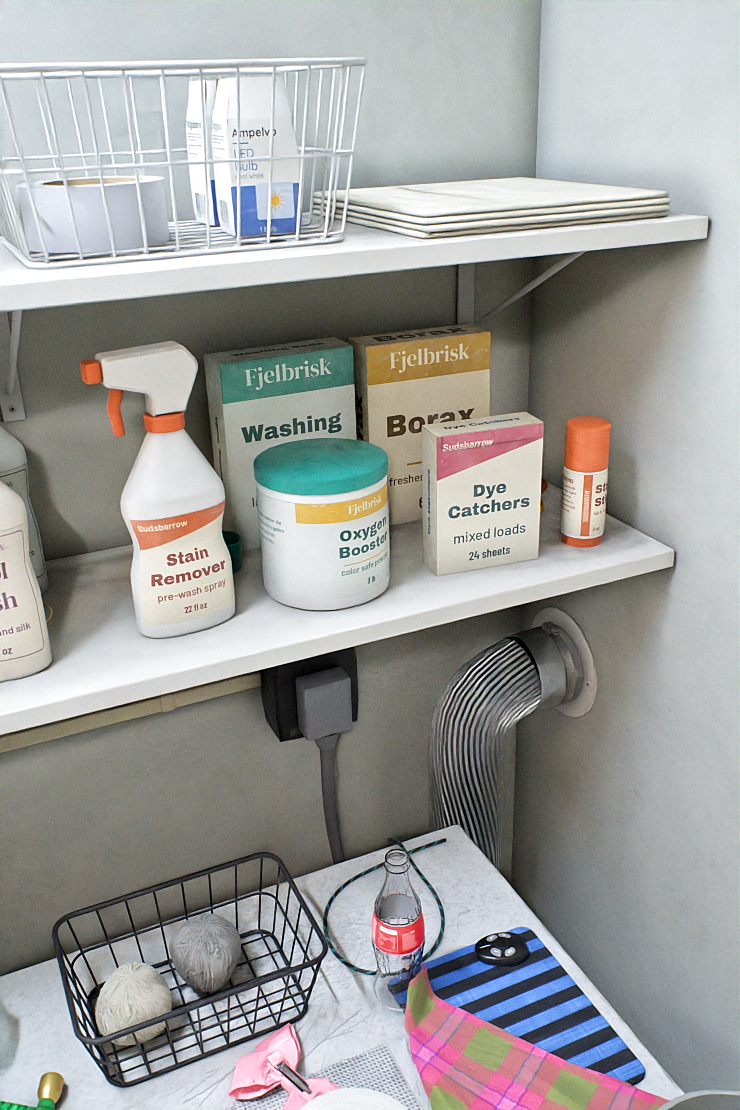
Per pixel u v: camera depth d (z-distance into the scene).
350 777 1.406
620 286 1.090
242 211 0.838
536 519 1.055
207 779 1.307
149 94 0.986
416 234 0.864
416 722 1.420
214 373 1.048
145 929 1.054
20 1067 0.961
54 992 1.041
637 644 1.188
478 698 1.269
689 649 1.103
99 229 0.784
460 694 1.279
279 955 1.077
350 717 1.246
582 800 1.372
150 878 1.327
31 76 0.903
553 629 1.304
